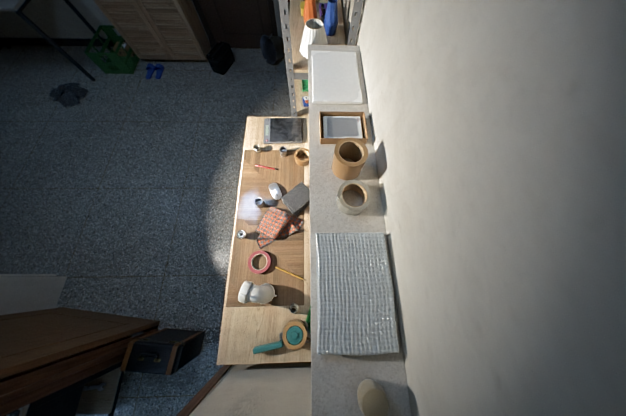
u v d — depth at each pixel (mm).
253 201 1111
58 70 2607
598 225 158
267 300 877
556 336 186
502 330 239
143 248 1867
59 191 2034
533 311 205
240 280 969
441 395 352
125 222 1946
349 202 634
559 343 183
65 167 2129
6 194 2004
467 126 291
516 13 220
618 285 147
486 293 261
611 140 151
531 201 207
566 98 178
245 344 879
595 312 160
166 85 2574
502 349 239
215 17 2504
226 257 1864
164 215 1983
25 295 1496
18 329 1165
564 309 180
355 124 720
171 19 2238
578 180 170
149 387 1515
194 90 2559
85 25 2549
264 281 971
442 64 344
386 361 491
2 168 2101
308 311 932
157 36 2392
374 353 496
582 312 168
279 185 1150
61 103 2384
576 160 171
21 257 1804
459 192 308
